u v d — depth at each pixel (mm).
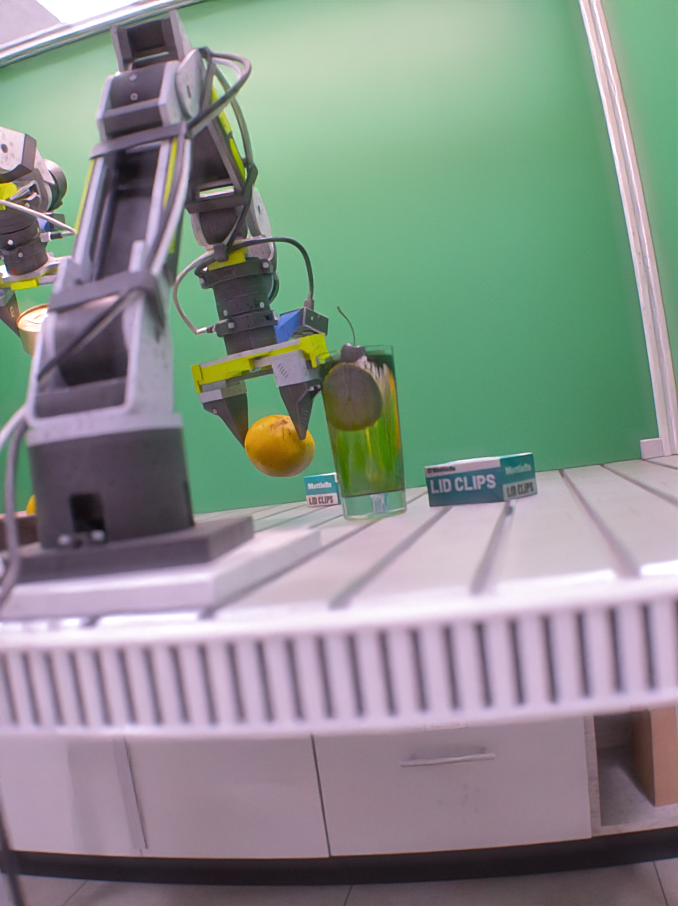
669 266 1072
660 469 912
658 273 1167
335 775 1540
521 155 1234
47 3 5324
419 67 1264
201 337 1354
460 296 1261
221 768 1582
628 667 303
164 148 602
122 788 1618
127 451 460
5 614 409
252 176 852
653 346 1171
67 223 1405
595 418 1221
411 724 321
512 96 1233
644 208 1167
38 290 1421
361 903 1515
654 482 747
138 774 1616
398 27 1269
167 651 344
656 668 301
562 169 1221
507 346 1247
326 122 1299
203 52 713
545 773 1466
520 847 1534
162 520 470
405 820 1516
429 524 694
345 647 328
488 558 460
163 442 477
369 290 1291
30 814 1669
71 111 1401
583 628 309
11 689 365
